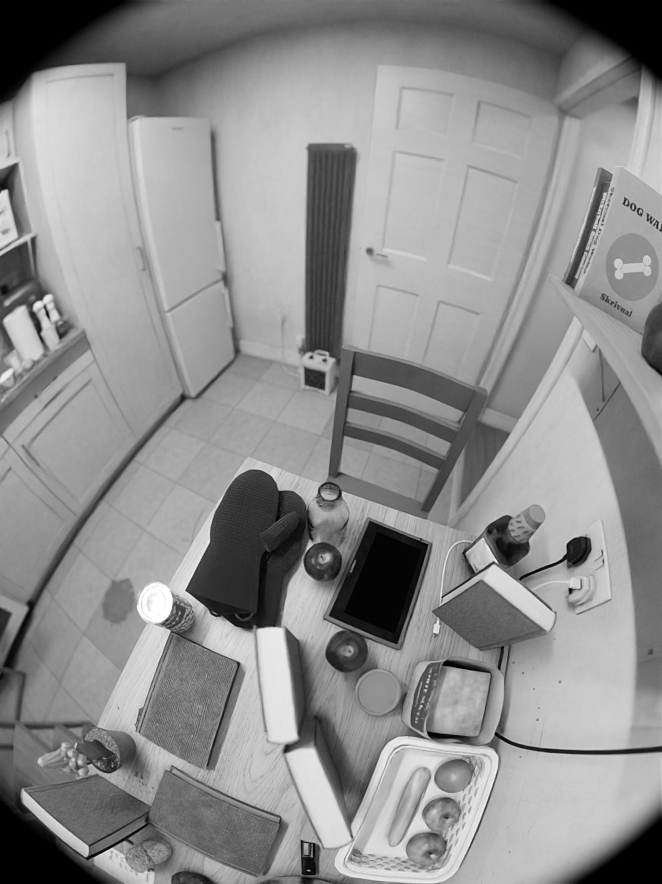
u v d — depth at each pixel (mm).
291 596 545
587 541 381
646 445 299
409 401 2017
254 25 454
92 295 969
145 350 1440
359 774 326
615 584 291
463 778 276
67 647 846
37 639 804
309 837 201
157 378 1610
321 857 199
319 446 1780
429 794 289
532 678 382
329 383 1991
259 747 348
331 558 524
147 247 1145
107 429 1324
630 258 245
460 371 1709
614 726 155
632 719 136
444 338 1600
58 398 960
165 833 169
